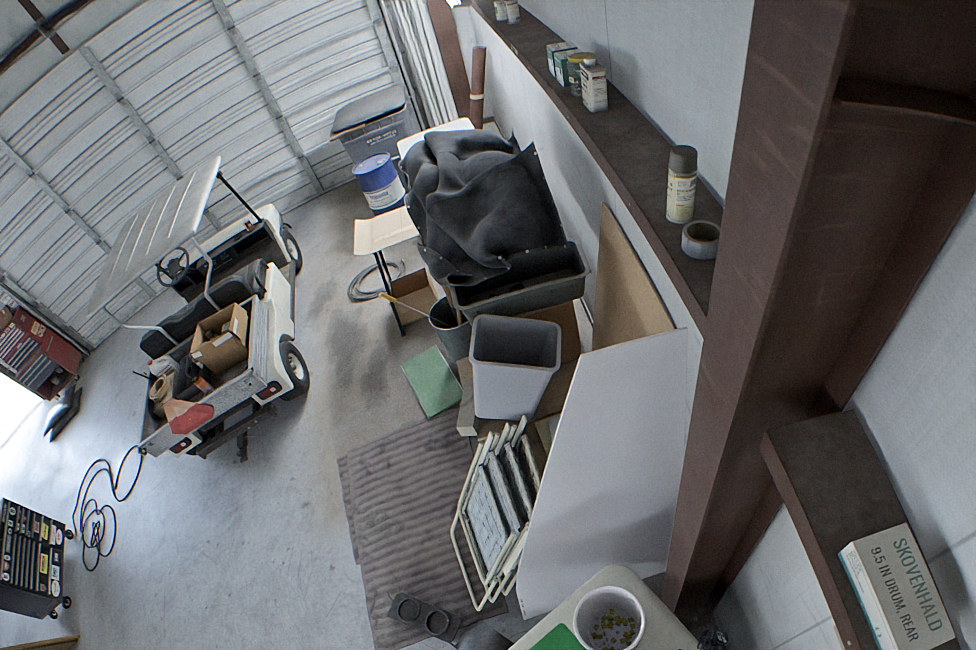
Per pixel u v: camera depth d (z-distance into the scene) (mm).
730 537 1872
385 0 1917
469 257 1951
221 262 2905
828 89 273
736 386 795
